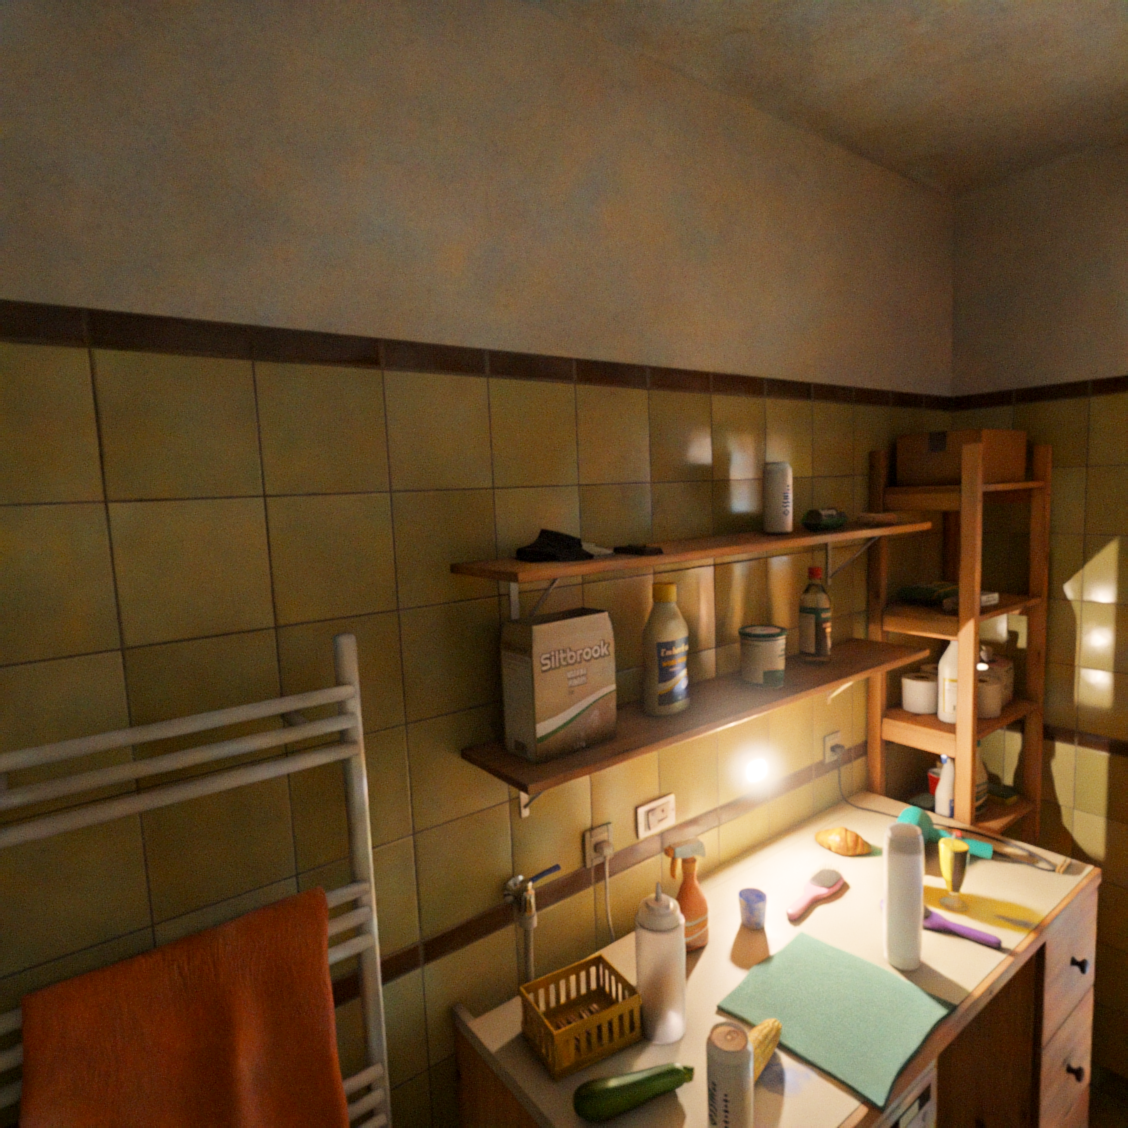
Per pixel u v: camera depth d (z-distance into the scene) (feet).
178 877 3.352
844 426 6.497
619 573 4.931
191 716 3.038
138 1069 2.916
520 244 4.309
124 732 2.879
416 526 3.982
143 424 3.153
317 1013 3.374
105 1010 2.845
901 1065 3.720
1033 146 6.470
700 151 5.191
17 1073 3.019
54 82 2.910
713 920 5.049
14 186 2.853
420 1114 4.230
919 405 7.304
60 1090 2.771
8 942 2.972
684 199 5.123
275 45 3.408
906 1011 4.099
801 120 5.828
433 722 4.123
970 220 7.435
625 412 4.873
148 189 3.131
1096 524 6.797
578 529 4.685
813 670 5.674
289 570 3.574
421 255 3.926
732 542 4.806
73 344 2.986
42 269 2.924
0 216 2.833
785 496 5.289
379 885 3.978
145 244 3.137
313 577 3.649
